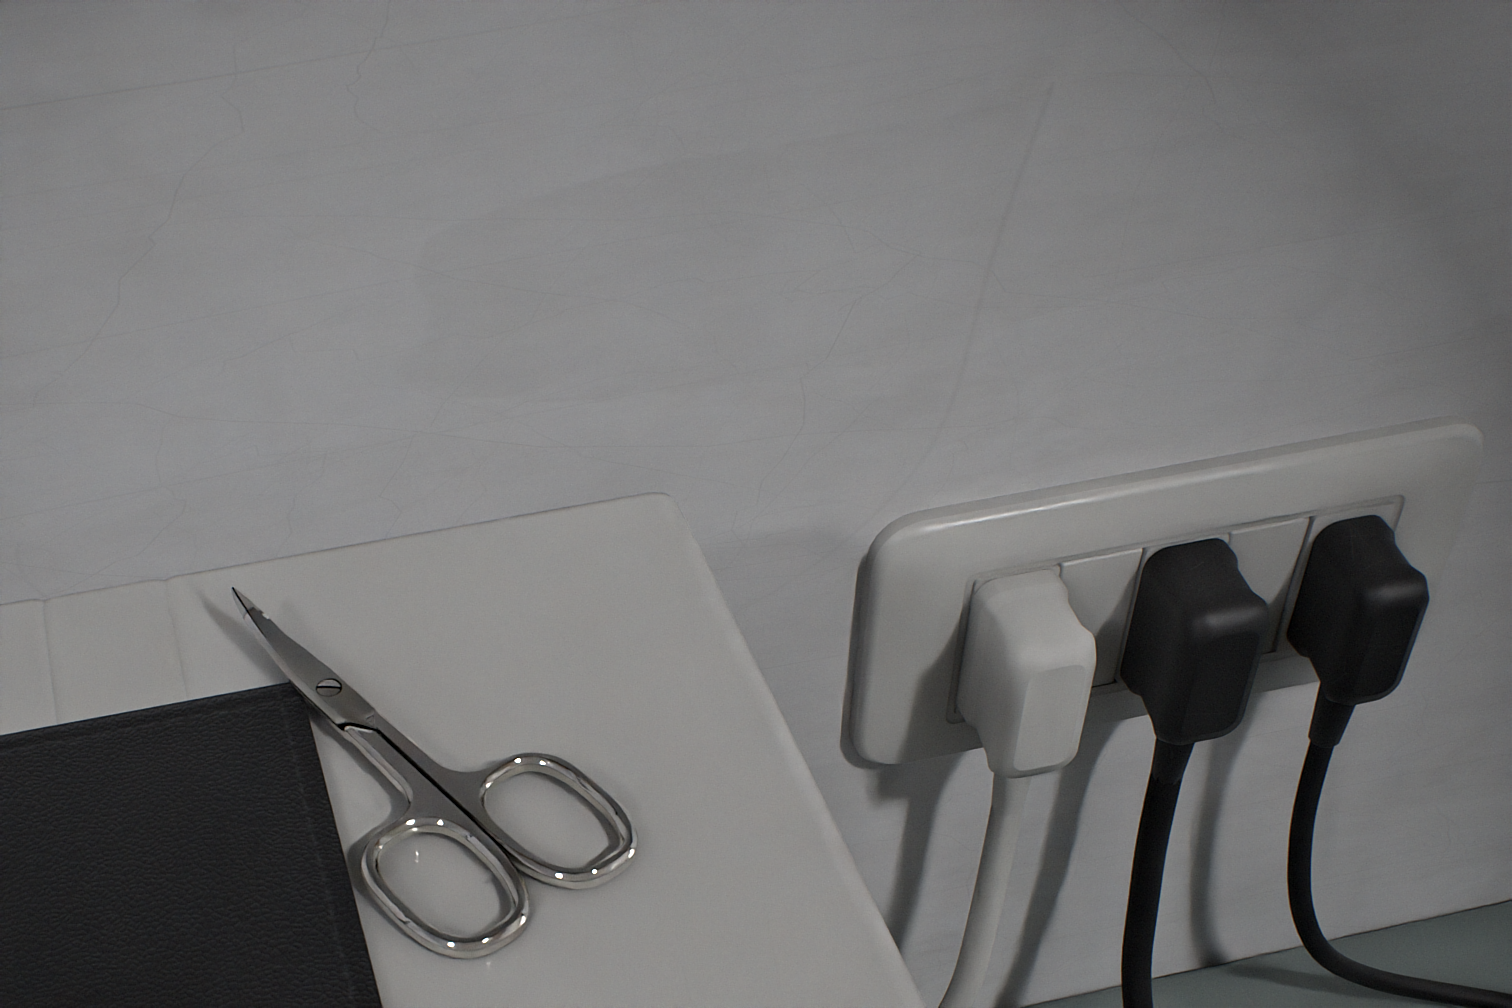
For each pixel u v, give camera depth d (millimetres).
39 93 380
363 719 344
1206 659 507
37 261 402
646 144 416
